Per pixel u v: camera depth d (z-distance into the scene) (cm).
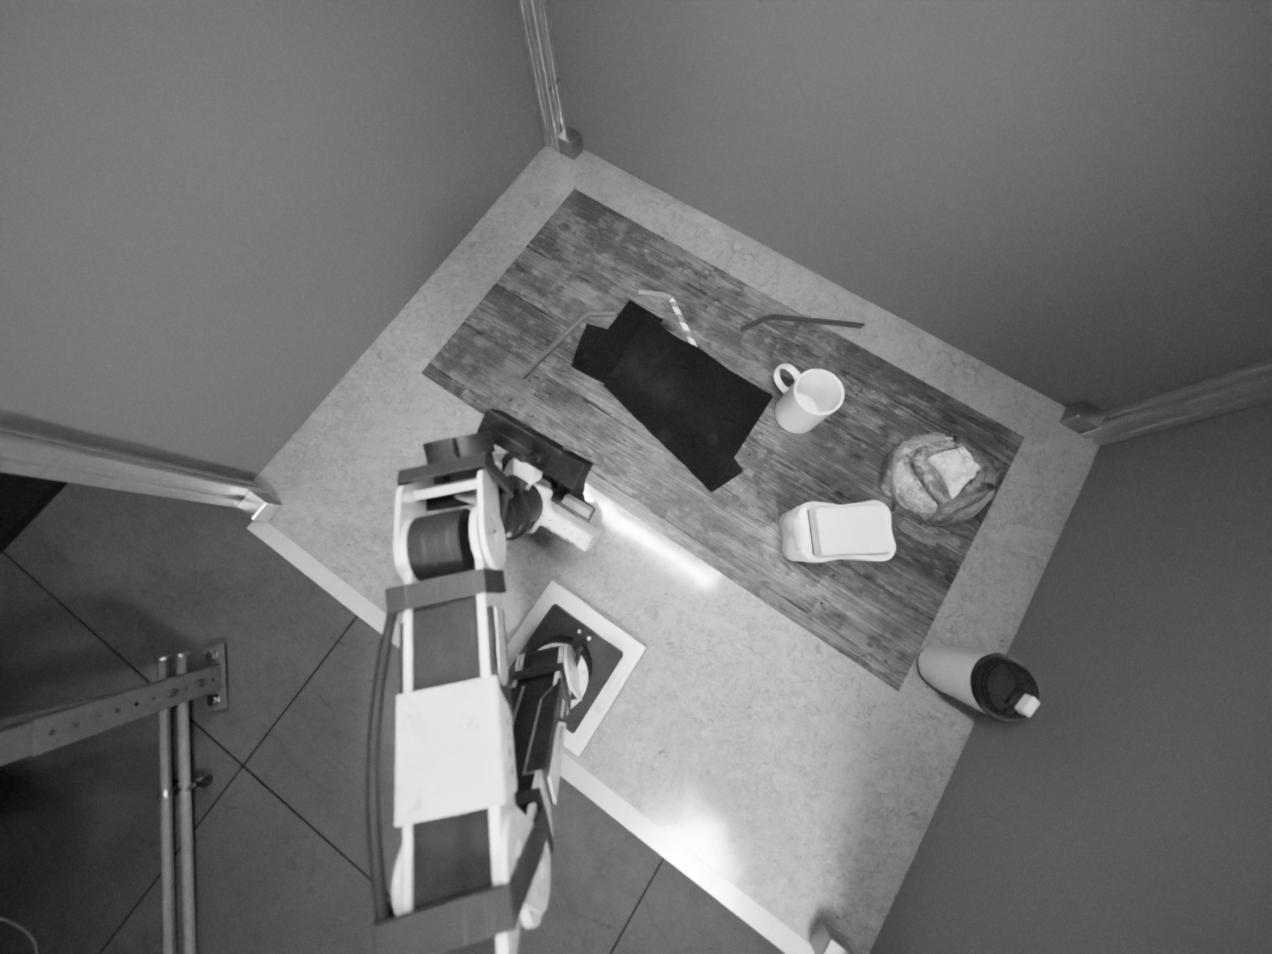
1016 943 47.6
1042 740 57.3
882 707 68.4
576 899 123.0
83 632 141.7
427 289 86.7
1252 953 34.4
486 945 24.1
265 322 65.0
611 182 91.8
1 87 36.3
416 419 80.6
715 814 65.5
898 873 63.4
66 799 130.9
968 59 48.9
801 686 69.3
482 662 29.6
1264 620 45.0
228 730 134.4
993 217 60.5
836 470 76.8
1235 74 39.8
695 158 79.9
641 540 74.9
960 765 65.6
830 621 71.2
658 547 74.6
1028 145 52.1
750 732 67.9
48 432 51.0
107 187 44.3
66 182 41.9
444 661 29.9
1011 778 58.0
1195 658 48.2
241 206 54.7
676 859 64.6
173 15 41.8
